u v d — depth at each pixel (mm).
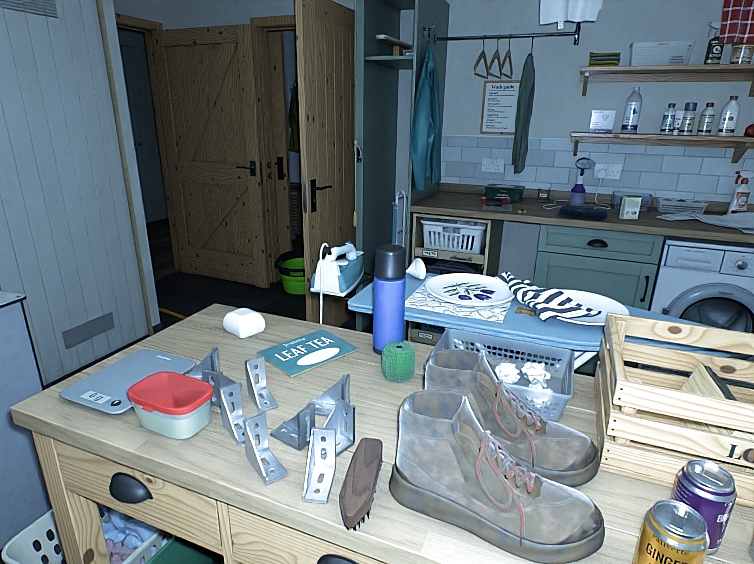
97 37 2588
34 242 2432
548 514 630
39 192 2420
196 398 855
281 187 4161
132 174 2870
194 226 4232
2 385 1483
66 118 2494
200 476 771
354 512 649
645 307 2545
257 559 816
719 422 703
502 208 2803
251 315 1254
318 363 1109
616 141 2892
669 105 2634
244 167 3715
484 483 651
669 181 2868
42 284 2500
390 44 2910
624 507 721
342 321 3400
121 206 2875
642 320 973
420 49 2635
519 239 3310
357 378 1059
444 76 3146
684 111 2553
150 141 6197
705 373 906
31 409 931
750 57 2436
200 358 1133
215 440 852
